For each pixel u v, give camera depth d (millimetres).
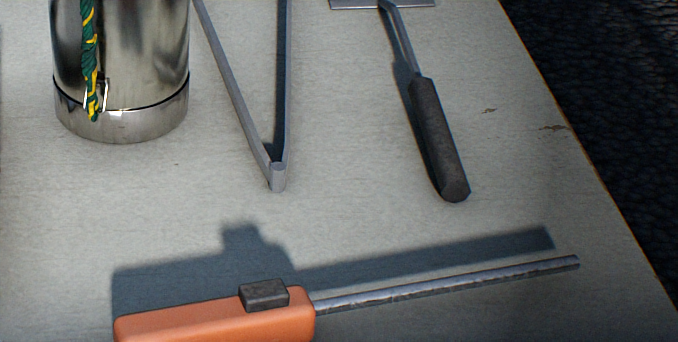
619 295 779
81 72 886
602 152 2151
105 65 875
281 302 735
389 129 919
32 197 870
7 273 811
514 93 949
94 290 796
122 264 814
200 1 1032
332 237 829
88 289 797
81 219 850
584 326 760
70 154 906
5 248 829
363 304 756
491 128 916
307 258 814
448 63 983
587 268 799
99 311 781
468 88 956
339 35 1019
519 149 896
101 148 911
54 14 881
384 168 884
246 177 880
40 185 880
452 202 851
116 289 796
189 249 824
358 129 920
